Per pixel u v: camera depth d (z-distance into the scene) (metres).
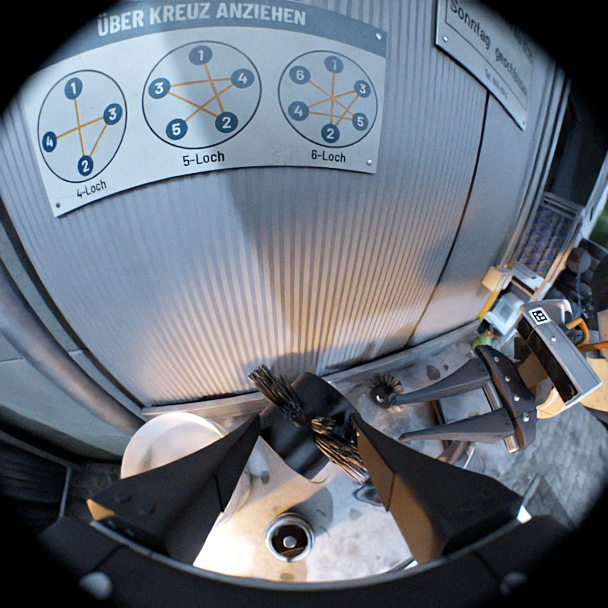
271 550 0.163
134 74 0.076
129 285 0.227
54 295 0.175
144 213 0.182
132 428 0.347
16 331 0.111
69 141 0.084
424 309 0.508
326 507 0.291
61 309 0.192
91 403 0.245
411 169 0.240
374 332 0.479
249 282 0.290
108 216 0.162
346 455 0.089
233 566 0.174
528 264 1.585
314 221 0.260
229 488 0.054
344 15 0.077
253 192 0.213
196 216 0.210
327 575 0.168
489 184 0.286
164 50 0.071
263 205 0.227
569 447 0.570
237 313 0.320
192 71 0.098
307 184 0.226
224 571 0.162
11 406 0.251
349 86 0.146
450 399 0.478
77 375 0.222
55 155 0.083
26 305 0.131
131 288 0.231
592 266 0.987
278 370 0.456
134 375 0.333
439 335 0.660
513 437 0.086
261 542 0.224
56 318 0.216
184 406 0.404
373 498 0.298
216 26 0.069
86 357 0.292
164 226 0.202
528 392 0.100
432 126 0.196
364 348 0.512
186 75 0.099
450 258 0.399
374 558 0.189
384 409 0.476
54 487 0.320
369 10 0.072
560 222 1.017
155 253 0.217
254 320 0.339
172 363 0.345
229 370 0.406
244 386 0.464
